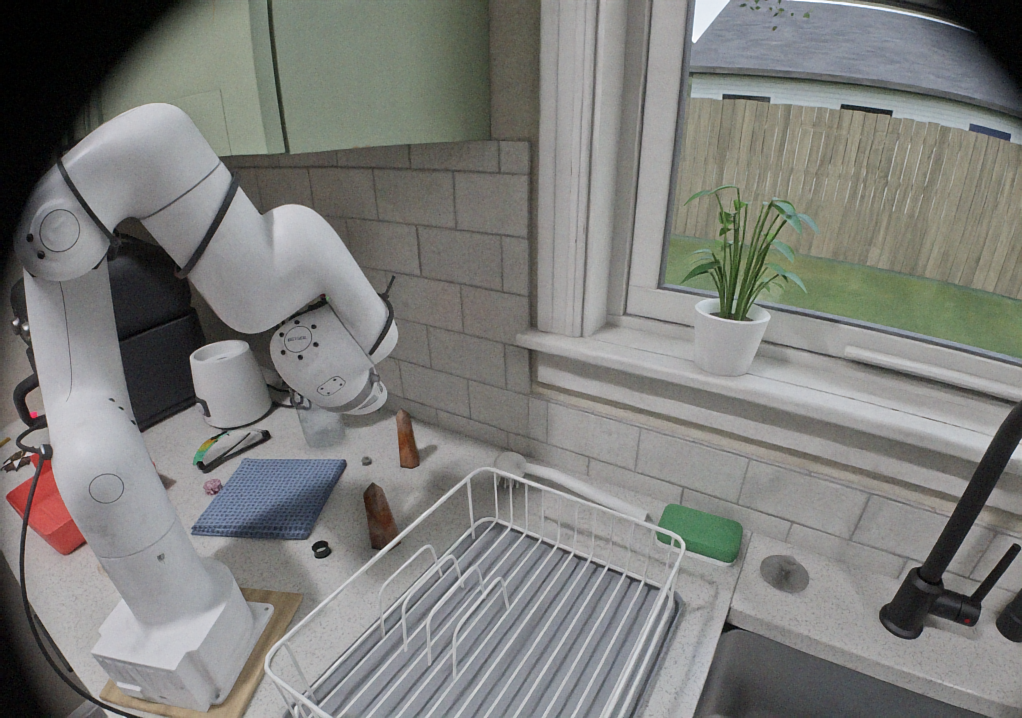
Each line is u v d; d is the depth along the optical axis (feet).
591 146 1.915
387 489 2.557
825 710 2.006
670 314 2.343
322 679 1.592
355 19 1.349
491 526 2.242
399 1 1.456
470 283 2.459
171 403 3.058
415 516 2.393
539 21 1.764
